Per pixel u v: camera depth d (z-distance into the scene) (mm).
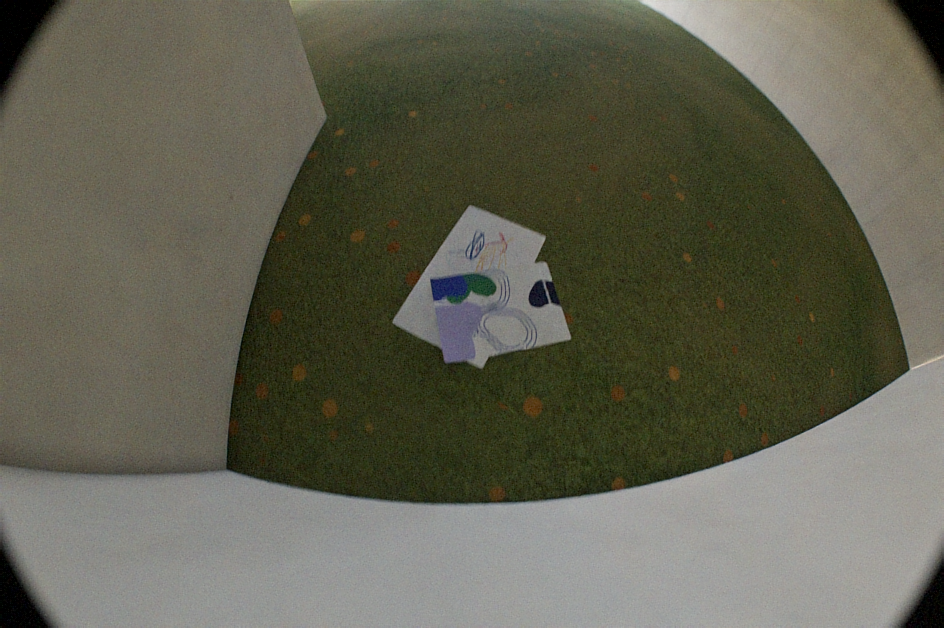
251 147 564
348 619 137
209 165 436
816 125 1339
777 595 82
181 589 93
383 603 168
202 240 459
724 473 460
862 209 1090
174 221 372
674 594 141
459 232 764
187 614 73
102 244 218
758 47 1616
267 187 671
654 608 132
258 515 302
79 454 151
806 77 1202
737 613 88
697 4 2167
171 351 384
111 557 71
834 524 111
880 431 228
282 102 640
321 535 292
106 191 205
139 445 276
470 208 795
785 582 89
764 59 1626
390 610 159
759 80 1843
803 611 52
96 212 195
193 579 112
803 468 295
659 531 278
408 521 399
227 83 406
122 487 188
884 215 862
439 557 273
